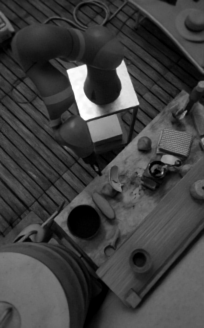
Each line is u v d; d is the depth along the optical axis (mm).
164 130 1619
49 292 1013
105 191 1533
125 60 2794
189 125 1684
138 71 2762
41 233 2120
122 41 2853
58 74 1118
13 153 2589
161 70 2755
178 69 2753
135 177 1614
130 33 2875
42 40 987
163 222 1151
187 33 2467
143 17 2918
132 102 1699
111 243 1489
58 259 1199
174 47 2816
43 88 1115
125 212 1566
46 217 2432
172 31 2473
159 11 2535
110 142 2353
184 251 1162
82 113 1692
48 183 2507
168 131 1614
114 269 1112
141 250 1061
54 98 1122
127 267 1112
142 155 1647
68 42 1070
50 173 2530
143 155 1646
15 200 2478
